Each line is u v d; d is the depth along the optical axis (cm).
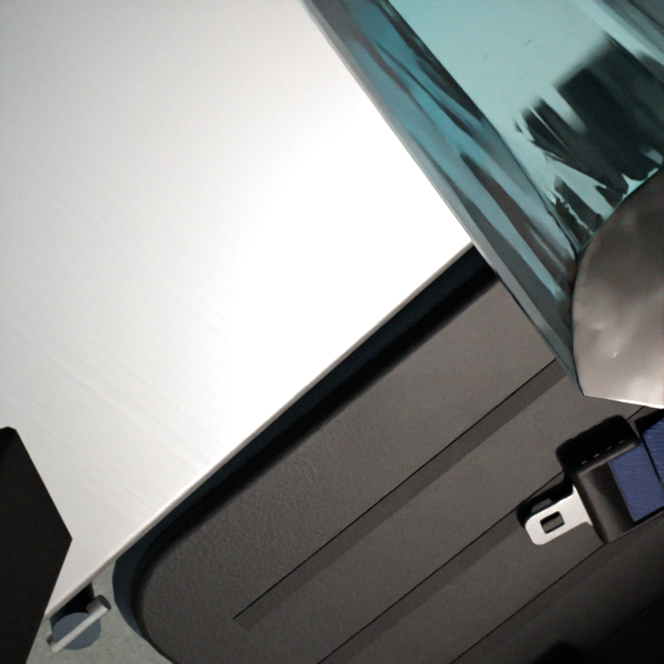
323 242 24.3
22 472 7.3
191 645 78.0
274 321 24.8
